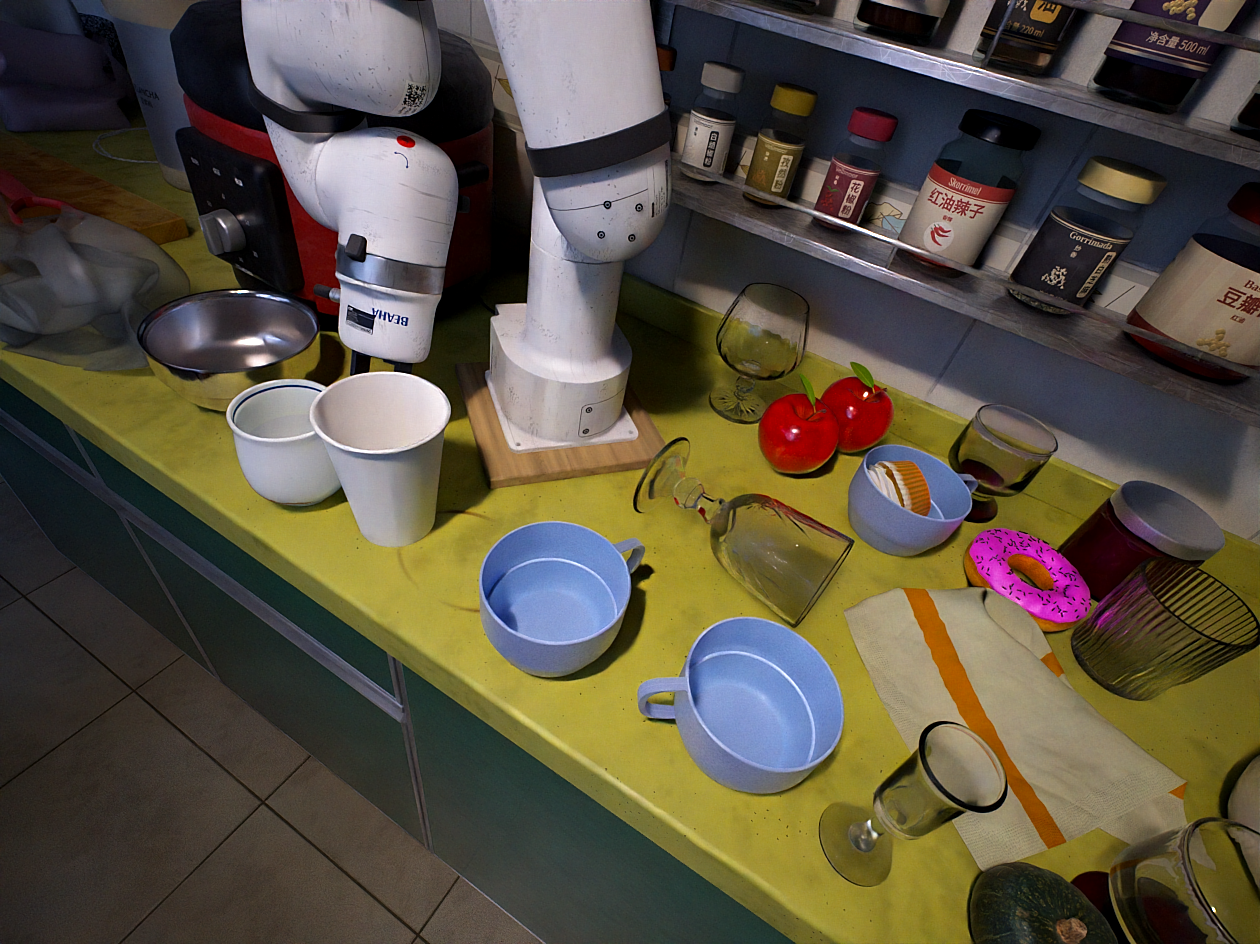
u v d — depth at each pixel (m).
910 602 0.492
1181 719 0.487
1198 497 0.605
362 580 0.446
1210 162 0.476
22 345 0.561
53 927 0.825
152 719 1.032
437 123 0.571
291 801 0.981
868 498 0.538
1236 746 0.477
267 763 1.014
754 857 0.358
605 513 0.539
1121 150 0.498
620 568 0.424
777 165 0.559
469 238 0.683
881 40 0.455
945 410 0.677
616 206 0.351
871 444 0.638
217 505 0.472
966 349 0.638
